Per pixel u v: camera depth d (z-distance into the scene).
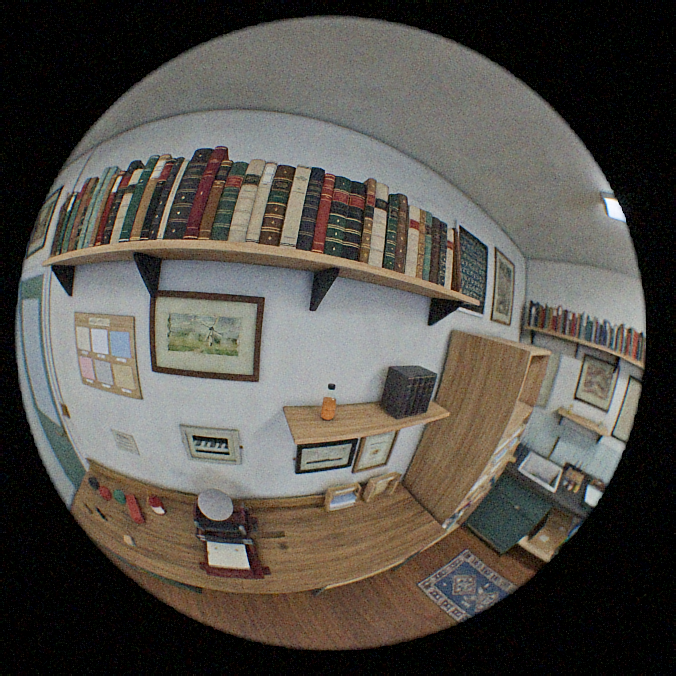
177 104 0.260
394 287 0.855
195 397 0.681
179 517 0.546
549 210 0.572
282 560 0.514
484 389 0.814
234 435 0.741
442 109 0.362
